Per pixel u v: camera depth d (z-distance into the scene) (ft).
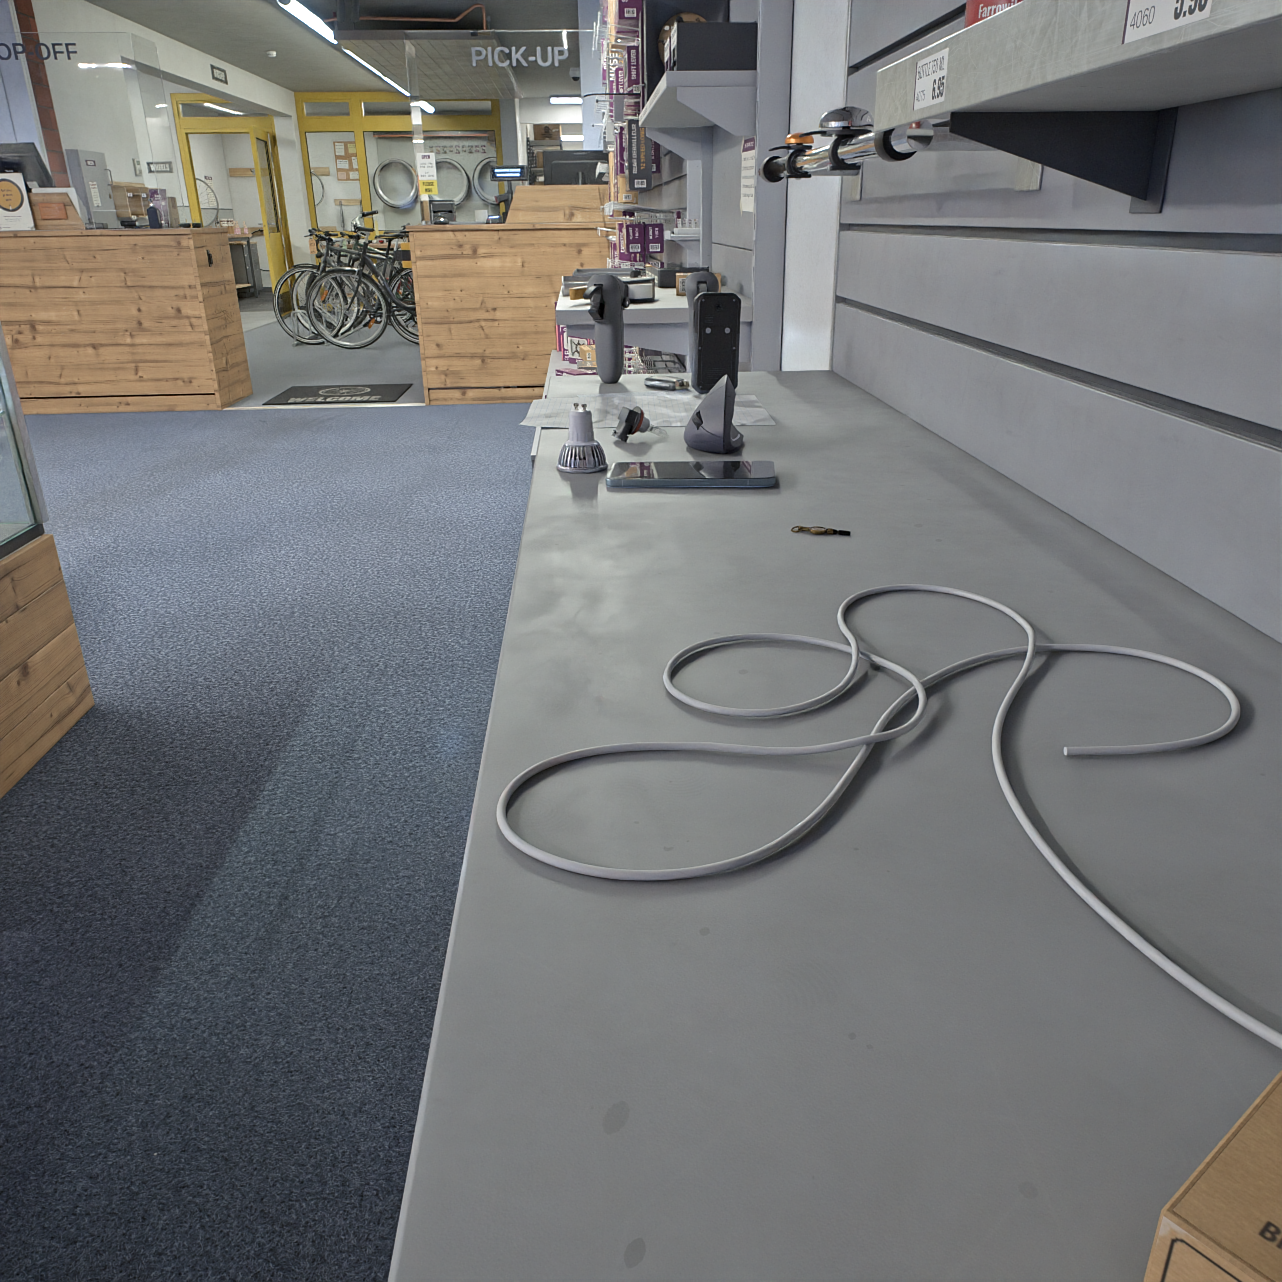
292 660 8.846
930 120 3.593
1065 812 1.351
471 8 23.348
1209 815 1.340
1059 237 2.750
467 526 12.621
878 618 2.005
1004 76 1.609
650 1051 0.974
